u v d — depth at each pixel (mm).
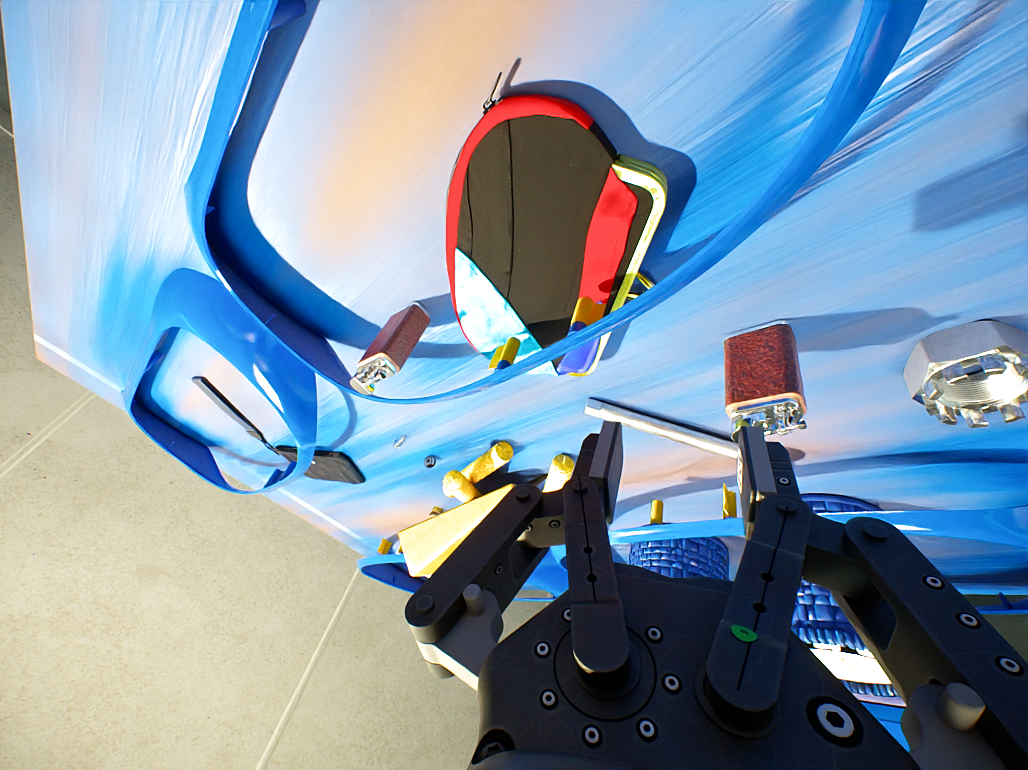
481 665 111
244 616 1398
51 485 1197
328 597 1580
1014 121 172
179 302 405
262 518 1514
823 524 124
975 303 223
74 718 1103
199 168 279
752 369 249
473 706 1830
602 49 195
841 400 289
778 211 220
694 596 109
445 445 492
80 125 320
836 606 307
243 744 1305
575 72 205
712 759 81
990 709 79
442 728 1717
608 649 94
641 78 199
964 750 81
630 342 308
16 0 265
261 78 253
